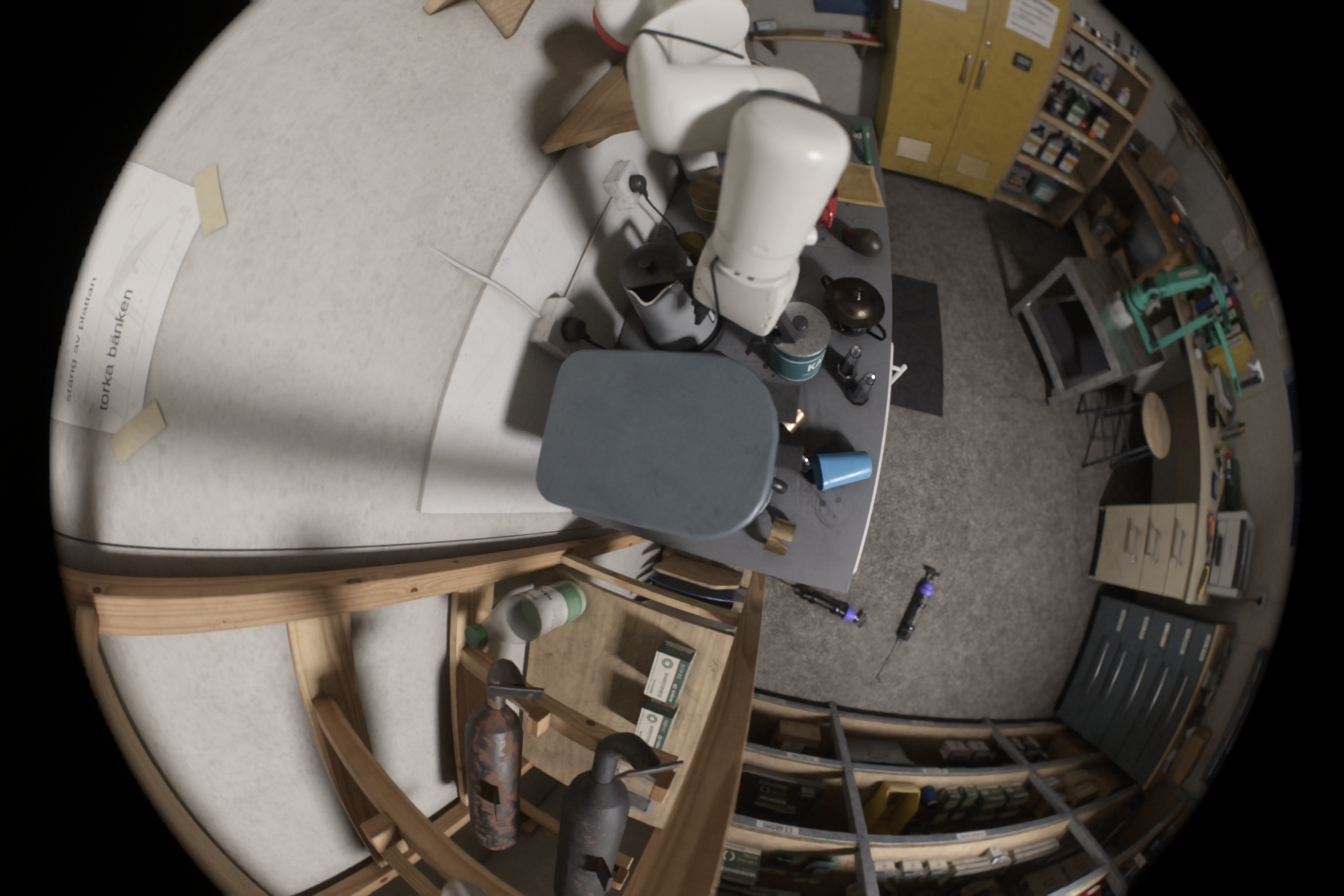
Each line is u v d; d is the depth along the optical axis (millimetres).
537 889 386
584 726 343
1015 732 754
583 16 227
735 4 98
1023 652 924
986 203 1172
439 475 372
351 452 253
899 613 1205
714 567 1363
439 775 360
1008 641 974
